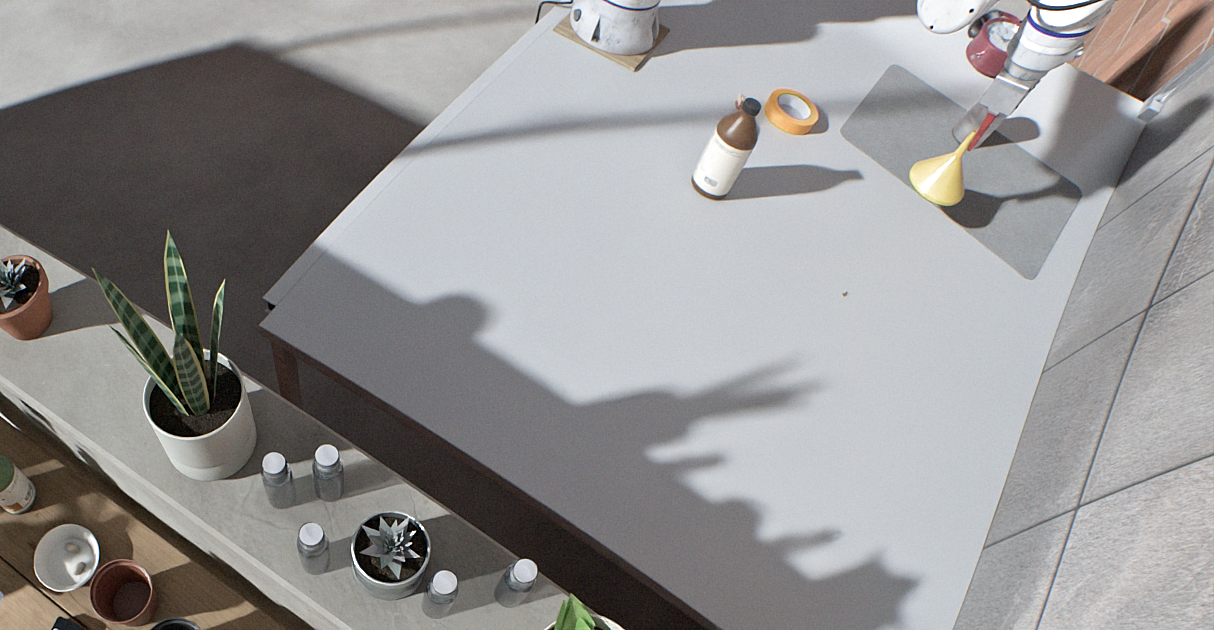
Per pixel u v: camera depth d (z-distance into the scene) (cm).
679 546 123.2
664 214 136.6
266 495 94.9
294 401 157.1
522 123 141.0
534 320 131.3
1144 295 111.1
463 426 127.3
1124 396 102.2
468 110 141.6
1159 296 107.2
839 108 144.4
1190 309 98.6
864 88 146.1
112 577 119.6
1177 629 72.0
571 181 137.9
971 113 137.6
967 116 138.8
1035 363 131.5
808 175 139.8
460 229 135.2
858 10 151.6
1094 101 146.5
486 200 136.7
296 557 93.4
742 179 139.0
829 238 136.4
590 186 137.7
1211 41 155.7
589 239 135.0
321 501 94.7
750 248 135.3
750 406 128.3
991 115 110.4
